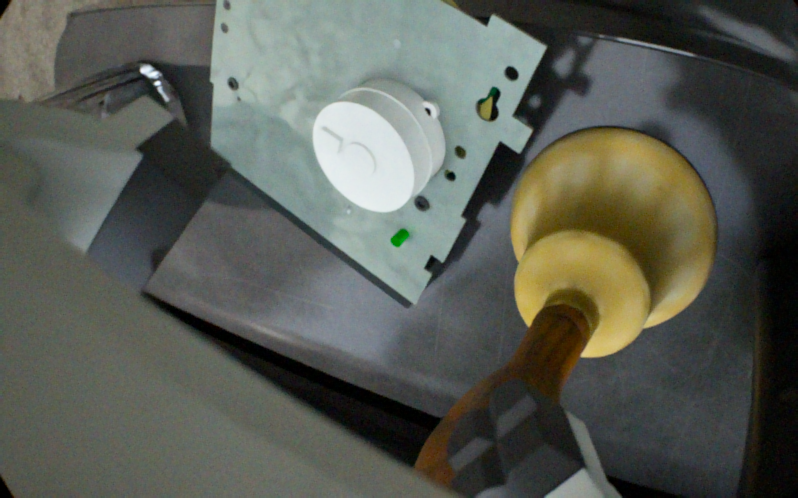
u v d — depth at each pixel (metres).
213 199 0.326
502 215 0.244
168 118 0.070
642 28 0.233
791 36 0.242
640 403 0.246
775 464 0.095
